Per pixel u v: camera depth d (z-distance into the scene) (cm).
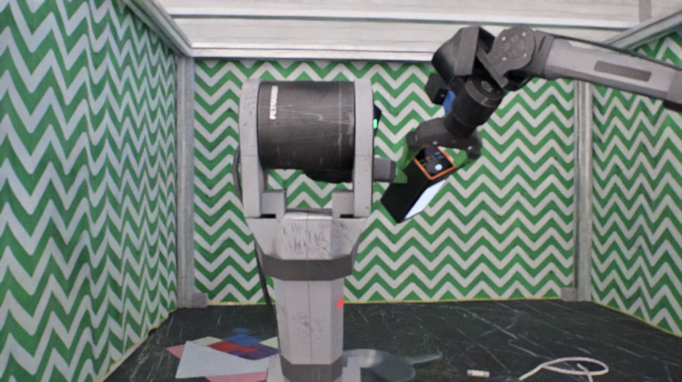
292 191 147.4
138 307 108.7
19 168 63.1
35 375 65.9
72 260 78.1
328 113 30.3
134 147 106.9
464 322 127.0
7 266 59.9
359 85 31.2
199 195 145.6
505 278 151.6
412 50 144.5
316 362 38.0
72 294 78.0
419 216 149.6
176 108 143.4
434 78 77.2
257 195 31.4
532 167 152.5
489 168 151.6
